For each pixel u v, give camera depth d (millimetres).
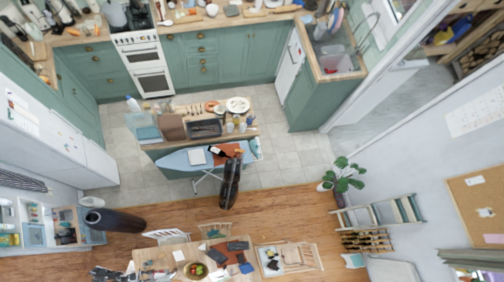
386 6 1544
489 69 1096
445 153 1387
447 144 1364
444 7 1233
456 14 2477
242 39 2094
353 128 2707
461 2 2038
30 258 2464
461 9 2110
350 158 2267
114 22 1793
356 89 1968
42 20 1791
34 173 1905
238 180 1403
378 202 1916
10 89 1265
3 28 1775
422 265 1743
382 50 1624
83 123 2185
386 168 1857
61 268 2446
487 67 1097
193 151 1703
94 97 2583
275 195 2574
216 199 2567
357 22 1785
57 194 2132
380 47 1620
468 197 1316
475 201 1287
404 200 1700
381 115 2734
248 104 1706
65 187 2279
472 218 1322
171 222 2525
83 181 2268
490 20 2282
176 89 2684
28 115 1356
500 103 1091
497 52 2407
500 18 2268
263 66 2468
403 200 1710
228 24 1904
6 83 1246
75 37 1859
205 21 1882
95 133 2400
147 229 2513
